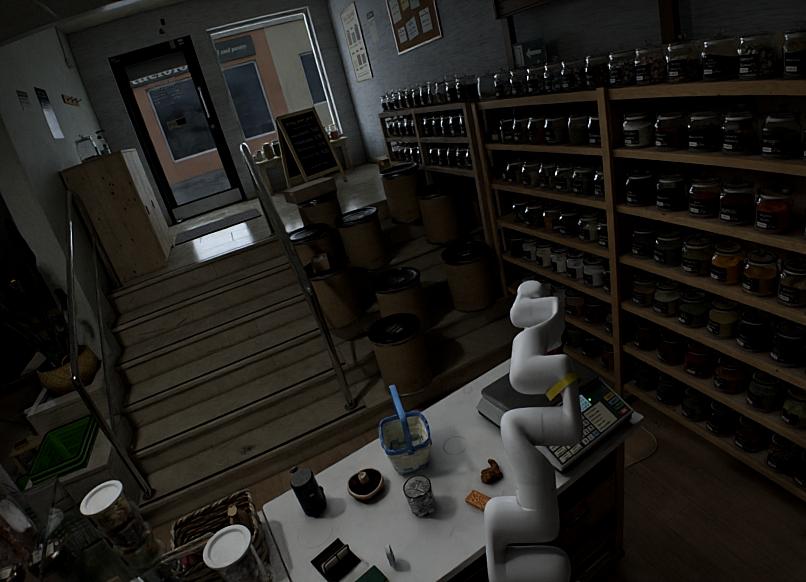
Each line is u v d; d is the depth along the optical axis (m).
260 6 5.294
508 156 3.286
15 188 2.590
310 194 3.439
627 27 2.006
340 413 2.874
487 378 1.781
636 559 1.774
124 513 1.092
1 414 4.404
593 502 1.464
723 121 1.668
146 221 3.540
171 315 3.340
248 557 0.988
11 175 2.560
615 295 2.283
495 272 3.366
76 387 2.214
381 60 4.713
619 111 1.959
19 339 2.496
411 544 1.204
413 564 1.148
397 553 1.189
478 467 1.393
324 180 3.503
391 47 4.379
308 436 2.748
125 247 3.532
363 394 2.999
